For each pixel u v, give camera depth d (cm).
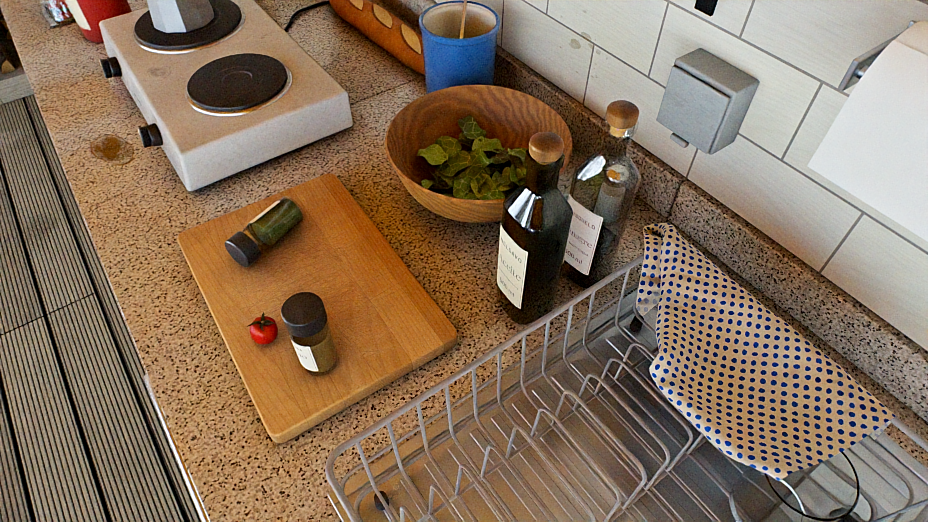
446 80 89.0
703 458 59.8
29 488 145.2
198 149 80.2
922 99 40.0
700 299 57.9
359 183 86.6
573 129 90.2
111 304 182.3
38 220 205.4
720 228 74.8
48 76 104.4
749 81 61.9
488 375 66.3
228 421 62.4
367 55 109.2
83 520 140.6
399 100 100.1
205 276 72.2
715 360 55.0
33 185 216.9
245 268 73.1
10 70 248.2
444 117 86.9
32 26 116.0
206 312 71.4
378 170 88.5
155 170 88.1
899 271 59.1
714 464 59.6
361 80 103.9
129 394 162.4
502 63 97.6
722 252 76.4
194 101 85.6
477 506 56.8
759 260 71.9
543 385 65.3
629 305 72.0
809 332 70.3
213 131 82.3
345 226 77.9
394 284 71.7
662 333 55.3
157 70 92.2
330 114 89.6
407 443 60.4
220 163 83.5
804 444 48.0
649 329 67.4
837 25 53.4
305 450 60.4
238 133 82.4
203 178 83.4
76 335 174.6
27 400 160.9
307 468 59.2
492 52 88.1
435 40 84.2
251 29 100.5
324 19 117.9
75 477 147.2
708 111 63.6
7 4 122.0
